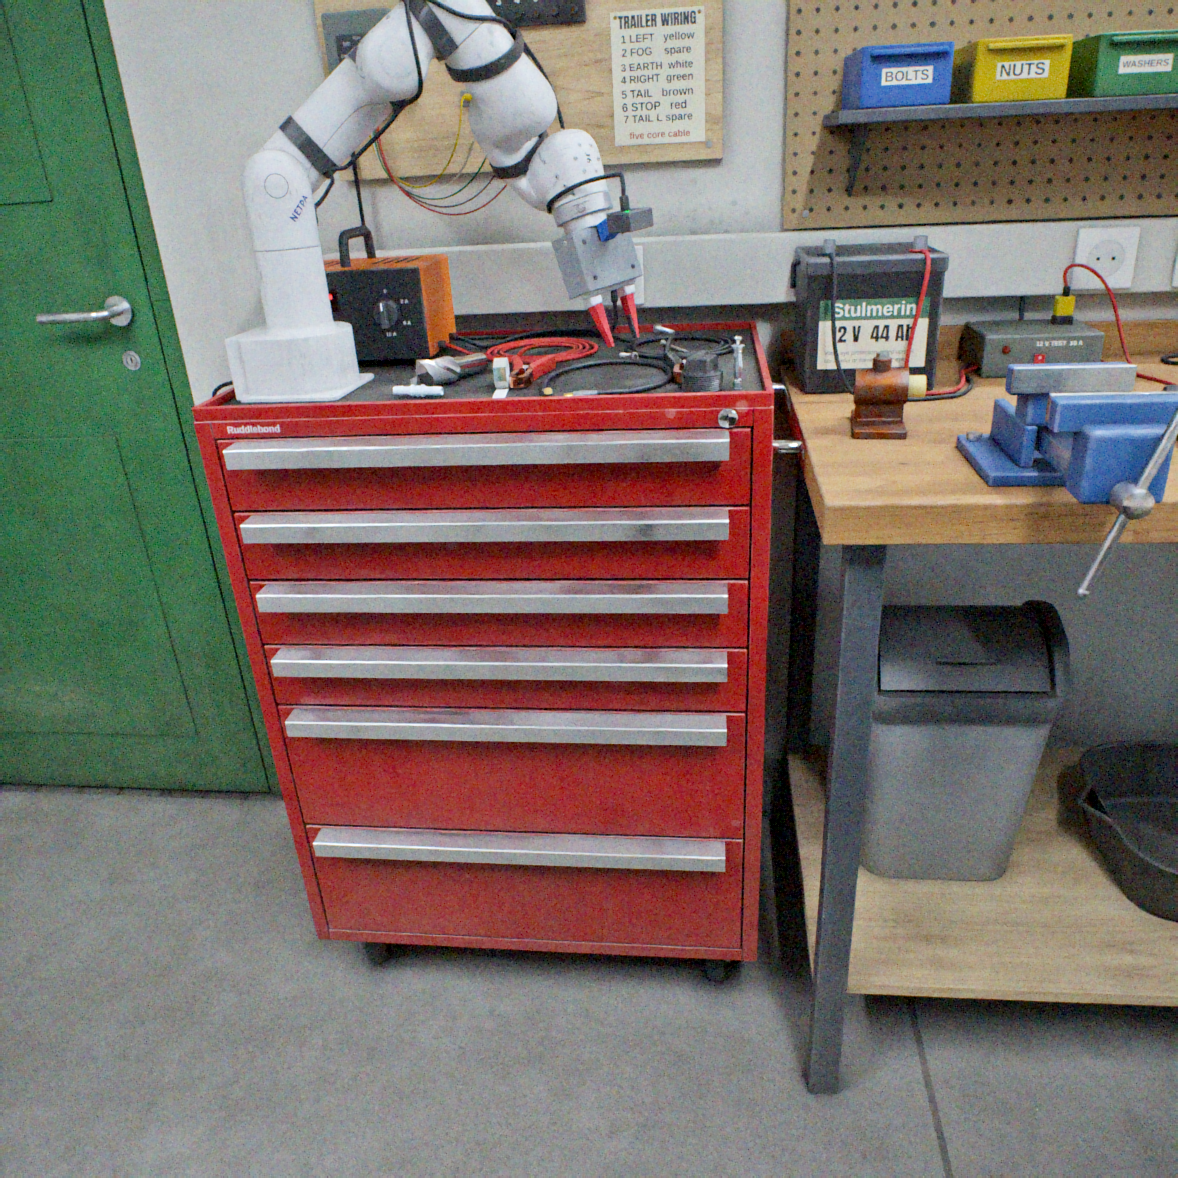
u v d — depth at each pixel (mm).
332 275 1254
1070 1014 1401
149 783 2039
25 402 1681
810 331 1244
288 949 1609
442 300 1340
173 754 1995
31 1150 1289
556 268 1414
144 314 1585
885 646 1275
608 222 1158
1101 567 771
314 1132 1297
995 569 1586
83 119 1459
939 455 1011
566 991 1498
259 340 1120
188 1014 1493
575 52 1311
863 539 908
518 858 1297
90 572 1818
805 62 1278
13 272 1579
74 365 1639
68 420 1687
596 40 1301
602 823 1296
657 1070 1359
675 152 1351
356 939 1450
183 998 1523
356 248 1479
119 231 1529
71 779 2061
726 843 1287
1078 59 1161
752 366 1184
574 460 1040
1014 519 883
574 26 1297
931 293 1206
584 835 1311
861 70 1137
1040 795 1564
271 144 1161
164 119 1427
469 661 1172
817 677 1714
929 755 1288
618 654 1168
